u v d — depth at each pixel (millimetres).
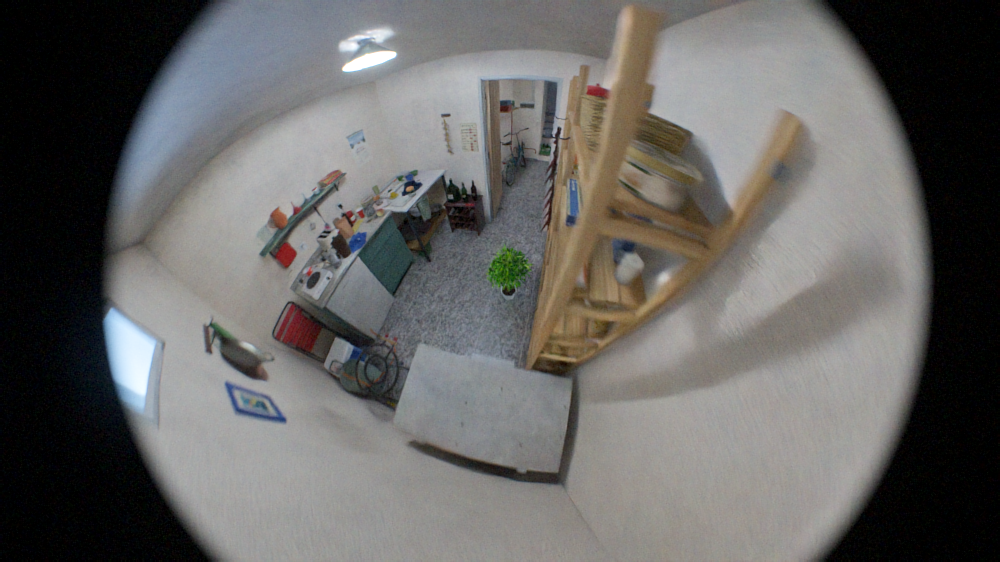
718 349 224
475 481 600
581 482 513
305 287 1043
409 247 2266
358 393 1320
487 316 2030
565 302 476
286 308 1009
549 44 775
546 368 1319
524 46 876
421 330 1903
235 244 439
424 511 283
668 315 409
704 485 109
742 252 196
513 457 687
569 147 698
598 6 199
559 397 865
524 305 2117
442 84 1314
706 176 278
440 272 2352
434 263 2435
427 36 465
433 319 1984
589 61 970
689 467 164
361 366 1263
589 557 144
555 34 559
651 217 270
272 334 825
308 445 272
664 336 407
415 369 917
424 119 1662
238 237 458
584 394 871
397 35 344
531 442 733
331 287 1136
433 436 721
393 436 803
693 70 191
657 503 168
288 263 985
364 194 1809
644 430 349
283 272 961
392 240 1882
